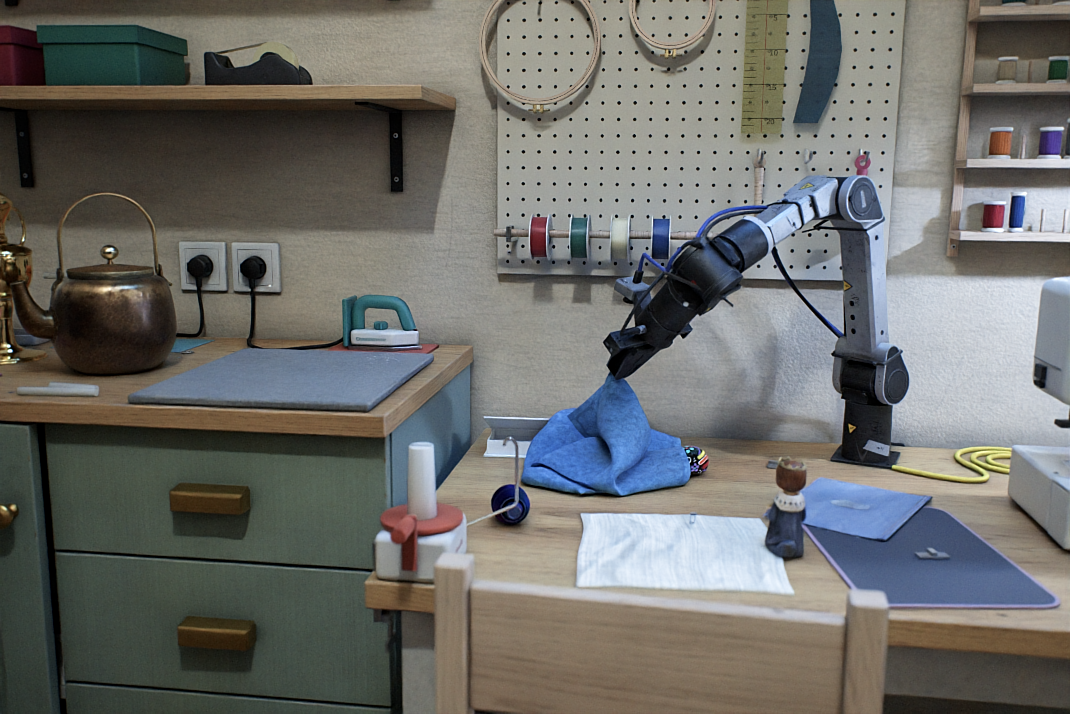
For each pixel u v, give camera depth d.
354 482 1.182
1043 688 0.973
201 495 1.188
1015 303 1.512
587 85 1.529
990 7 1.382
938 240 1.512
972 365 1.537
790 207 1.280
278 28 1.600
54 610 1.451
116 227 1.700
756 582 1.012
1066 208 1.479
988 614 0.951
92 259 1.717
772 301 1.564
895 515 1.214
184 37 1.625
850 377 1.450
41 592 1.246
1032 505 1.203
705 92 1.506
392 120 1.593
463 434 1.592
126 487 1.227
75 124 1.678
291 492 1.196
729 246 1.233
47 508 1.778
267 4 1.596
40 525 1.238
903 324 1.541
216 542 1.222
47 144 1.692
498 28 1.533
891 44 1.457
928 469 1.429
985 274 1.511
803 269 1.531
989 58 1.458
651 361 1.608
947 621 0.936
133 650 1.266
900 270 1.528
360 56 1.589
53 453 1.233
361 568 1.212
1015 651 0.930
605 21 1.509
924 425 1.564
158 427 1.183
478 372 1.653
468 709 0.883
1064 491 1.109
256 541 1.214
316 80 1.606
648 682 0.841
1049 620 0.939
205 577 1.233
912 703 1.646
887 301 1.539
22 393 1.225
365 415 1.142
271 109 1.598
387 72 1.587
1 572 1.249
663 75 1.510
